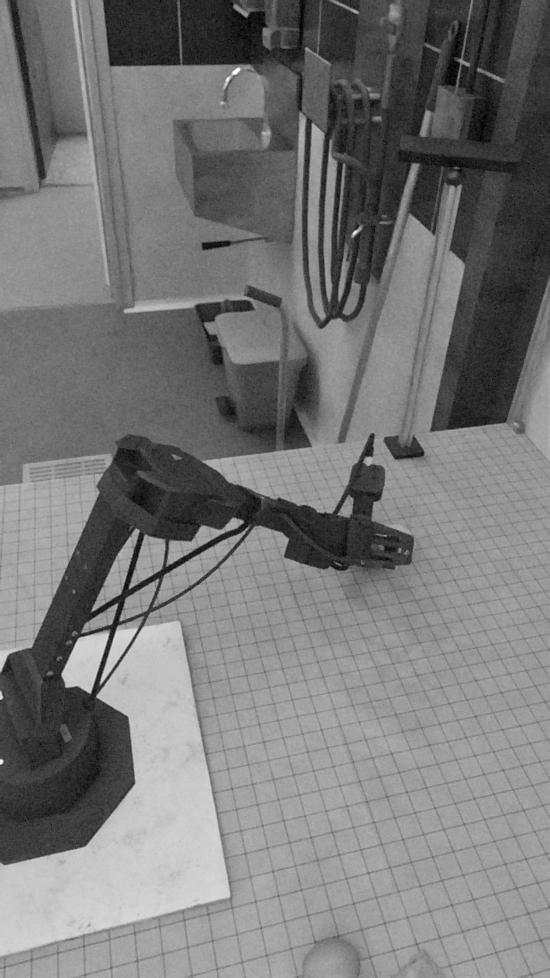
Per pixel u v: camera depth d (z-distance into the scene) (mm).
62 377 2956
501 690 977
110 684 953
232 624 1047
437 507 1257
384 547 1124
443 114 1478
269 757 892
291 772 878
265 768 881
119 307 3398
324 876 789
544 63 1171
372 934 748
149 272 3339
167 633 1020
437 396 1661
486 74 1312
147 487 660
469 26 1345
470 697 967
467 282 1461
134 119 2923
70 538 1170
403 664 1003
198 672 982
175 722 914
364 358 1798
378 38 1717
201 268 3389
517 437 1423
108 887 765
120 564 1130
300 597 1090
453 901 774
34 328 3258
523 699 967
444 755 902
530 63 1168
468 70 1367
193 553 775
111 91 2834
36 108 4555
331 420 2495
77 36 2915
